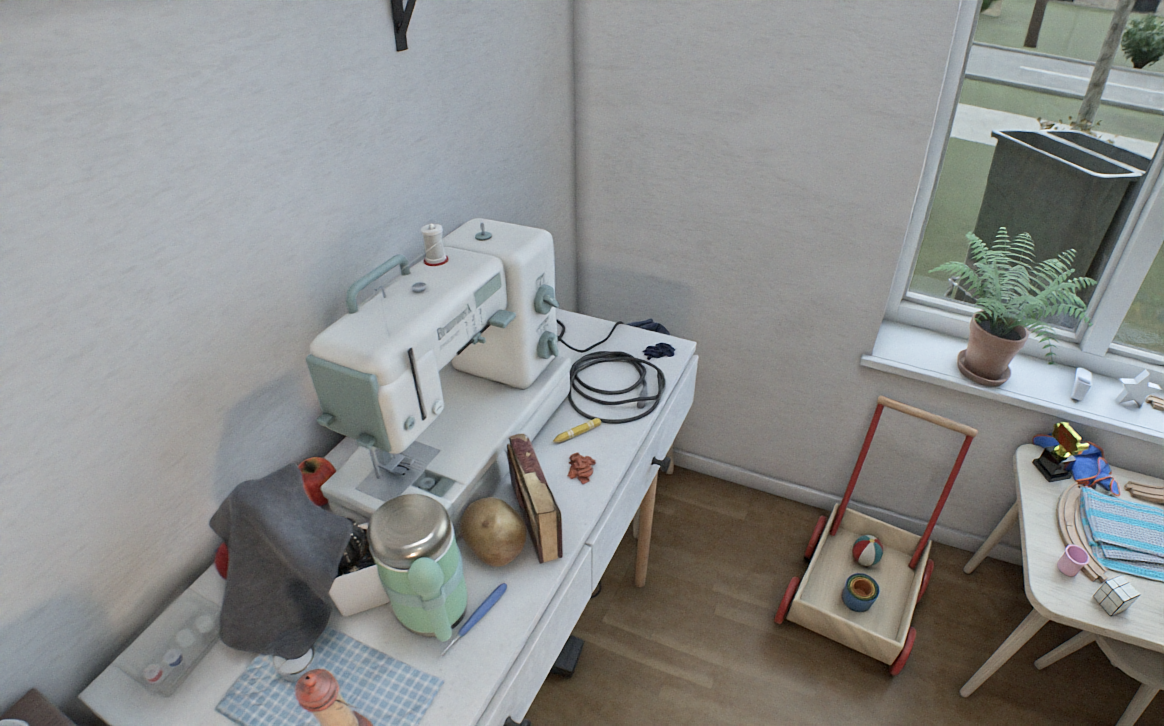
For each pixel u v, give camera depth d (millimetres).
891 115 1174
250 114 690
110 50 519
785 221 1403
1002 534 1464
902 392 1507
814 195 1339
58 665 610
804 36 1161
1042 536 1161
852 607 1438
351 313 715
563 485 907
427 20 920
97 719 666
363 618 727
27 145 478
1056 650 1307
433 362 724
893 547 1583
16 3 439
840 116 1220
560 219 1551
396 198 981
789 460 1783
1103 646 1142
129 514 667
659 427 1040
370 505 772
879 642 1311
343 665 674
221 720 613
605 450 964
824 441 1693
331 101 800
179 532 741
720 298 1589
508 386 965
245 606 656
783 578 1623
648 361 1124
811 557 1643
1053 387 1384
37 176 493
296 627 687
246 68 665
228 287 732
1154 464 1292
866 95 1174
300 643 667
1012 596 1531
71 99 501
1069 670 1346
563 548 817
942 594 1554
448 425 893
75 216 536
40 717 543
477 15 1028
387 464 815
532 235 877
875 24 1091
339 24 769
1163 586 1043
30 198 493
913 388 1488
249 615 661
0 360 502
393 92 904
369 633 711
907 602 1434
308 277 854
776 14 1159
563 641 840
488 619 731
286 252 805
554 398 1004
